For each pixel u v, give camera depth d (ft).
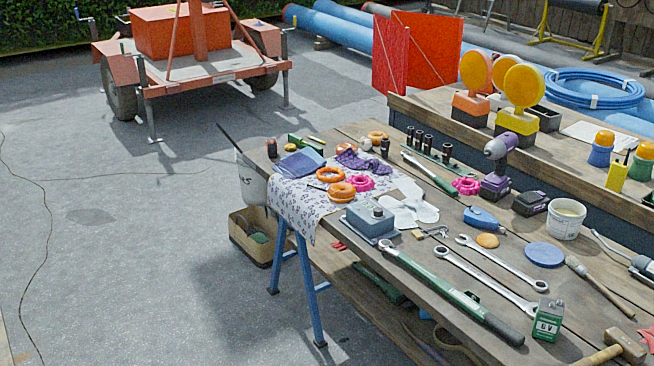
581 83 15.133
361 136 8.463
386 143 7.696
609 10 21.689
